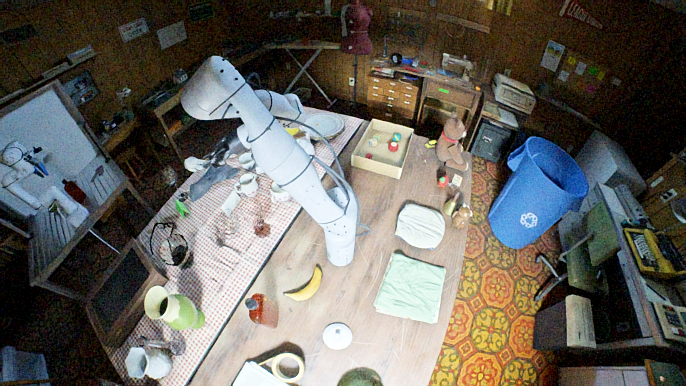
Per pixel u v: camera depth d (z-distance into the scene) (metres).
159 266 0.716
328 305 0.677
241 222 0.895
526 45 1.497
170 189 1.982
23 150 0.498
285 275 0.748
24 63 0.681
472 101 1.882
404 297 0.674
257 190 0.988
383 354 0.556
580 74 1.303
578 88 1.400
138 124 1.729
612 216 0.808
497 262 1.442
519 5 1.269
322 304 0.679
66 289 0.661
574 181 1.117
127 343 0.464
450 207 0.896
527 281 1.285
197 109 0.328
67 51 0.959
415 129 2.433
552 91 1.623
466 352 1.020
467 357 0.995
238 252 0.800
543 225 1.190
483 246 1.554
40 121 0.718
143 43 1.689
